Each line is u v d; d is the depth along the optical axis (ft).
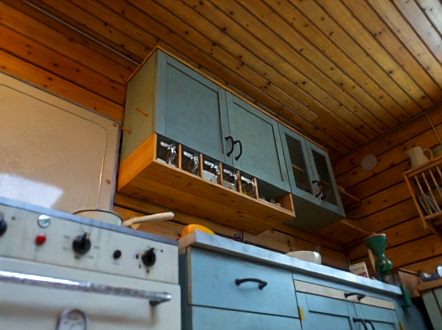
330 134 9.285
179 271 3.253
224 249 3.452
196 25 6.336
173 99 5.588
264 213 6.234
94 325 2.407
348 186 9.722
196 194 5.496
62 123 5.086
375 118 8.885
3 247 2.281
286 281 3.975
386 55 7.242
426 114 8.712
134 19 6.144
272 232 7.420
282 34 6.632
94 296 2.493
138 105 5.692
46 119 4.940
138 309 2.671
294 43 6.822
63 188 4.652
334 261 8.590
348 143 9.680
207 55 6.915
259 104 8.145
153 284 2.852
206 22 6.302
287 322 3.684
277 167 6.828
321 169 8.661
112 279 2.638
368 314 4.853
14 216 2.410
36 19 5.724
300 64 7.263
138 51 6.693
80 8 5.915
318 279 4.418
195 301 3.025
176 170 4.905
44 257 2.423
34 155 4.585
